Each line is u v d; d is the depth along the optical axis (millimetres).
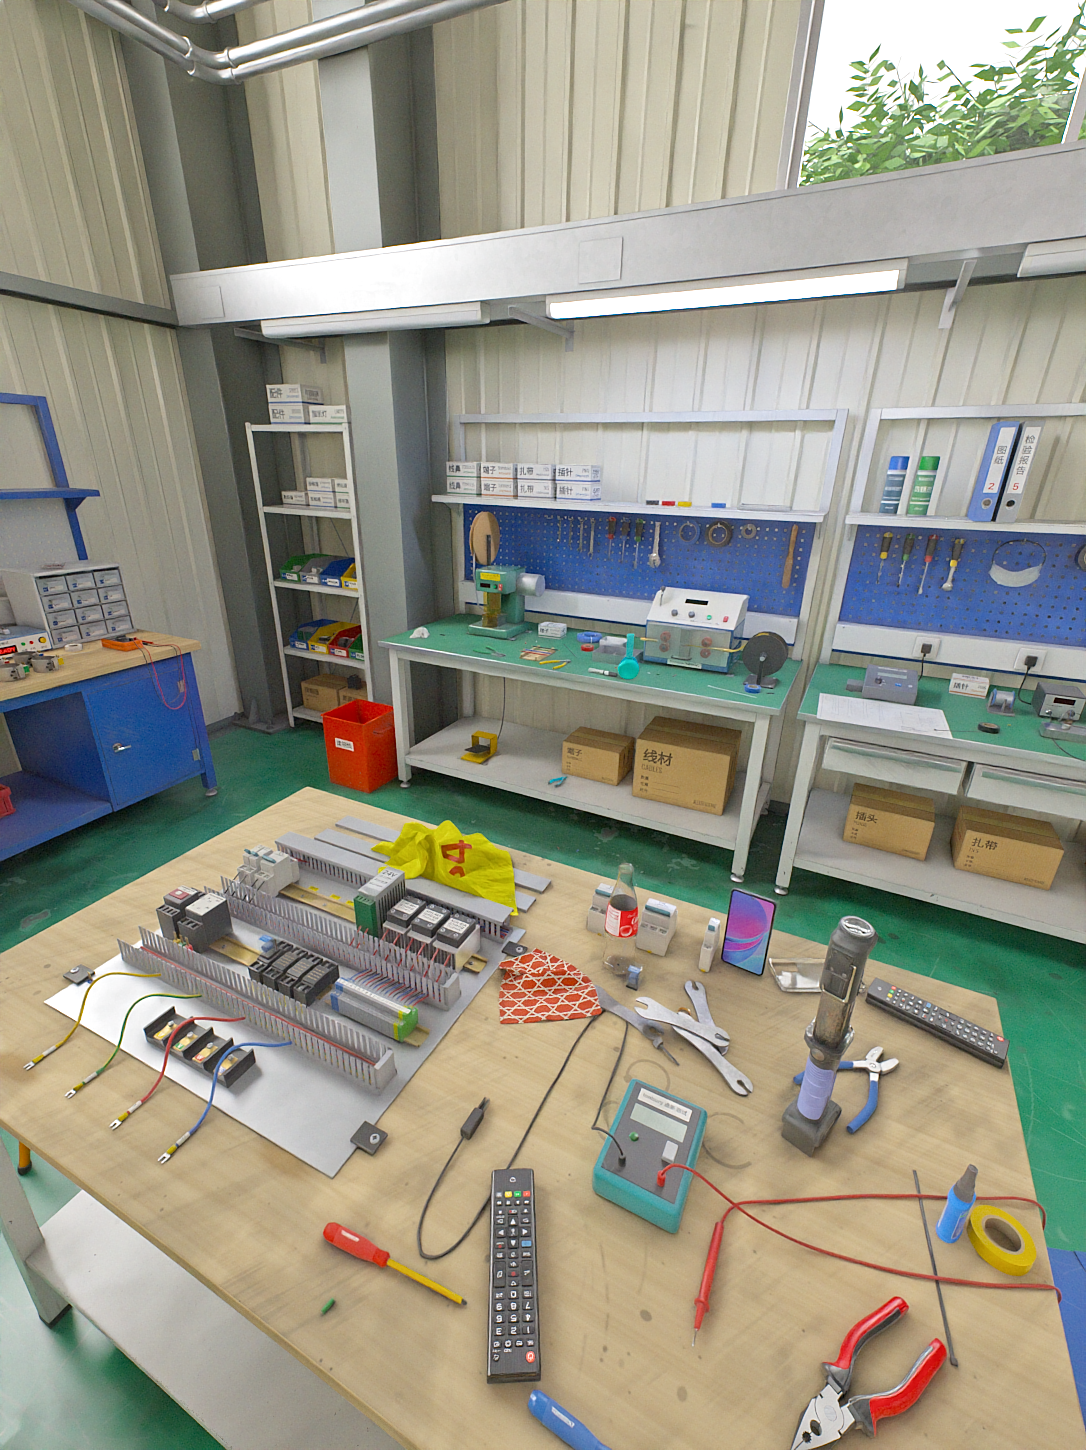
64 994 1092
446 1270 737
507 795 3454
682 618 2795
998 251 1898
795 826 2573
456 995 1085
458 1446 612
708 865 2893
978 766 2208
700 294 2217
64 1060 980
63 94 2921
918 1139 890
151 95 3054
